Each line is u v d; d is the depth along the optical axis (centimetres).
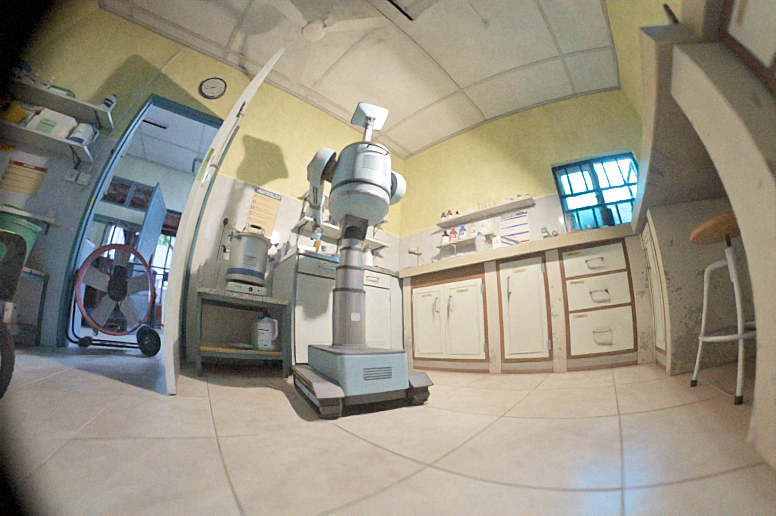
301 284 146.2
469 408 90.7
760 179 14.2
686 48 16.9
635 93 151.1
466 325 188.5
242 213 149.5
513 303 171.6
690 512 11.2
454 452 51.8
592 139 203.1
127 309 58.0
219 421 40.5
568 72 182.0
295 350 133.8
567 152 217.7
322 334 154.5
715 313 68.1
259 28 83.9
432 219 297.8
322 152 104.1
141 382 34.3
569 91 211.1
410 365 211.5
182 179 211.2
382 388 86.1
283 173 185.5
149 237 144.0
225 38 73.2
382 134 288.9
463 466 44.3
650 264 112.0
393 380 90.3
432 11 120.1
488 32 145.2
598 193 203.8
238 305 141.2
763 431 11.8
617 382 94.2
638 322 123.8
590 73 176.3
